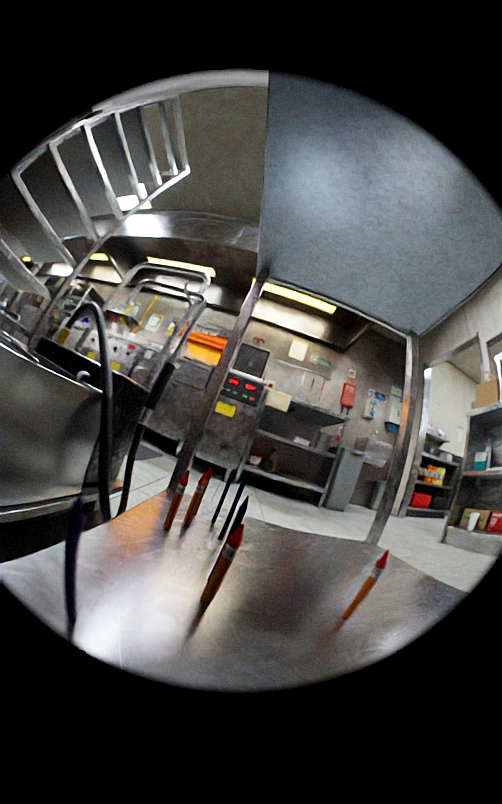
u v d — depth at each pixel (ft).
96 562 0.377
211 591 0.411
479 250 0.603
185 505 1.217
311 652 0.192
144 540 0.641
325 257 1.565
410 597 0.371
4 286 8.101
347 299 1.914
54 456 0.780
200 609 0.364
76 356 1.395
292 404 6.662
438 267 1.026
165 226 6.629
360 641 0.191
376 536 1.257
